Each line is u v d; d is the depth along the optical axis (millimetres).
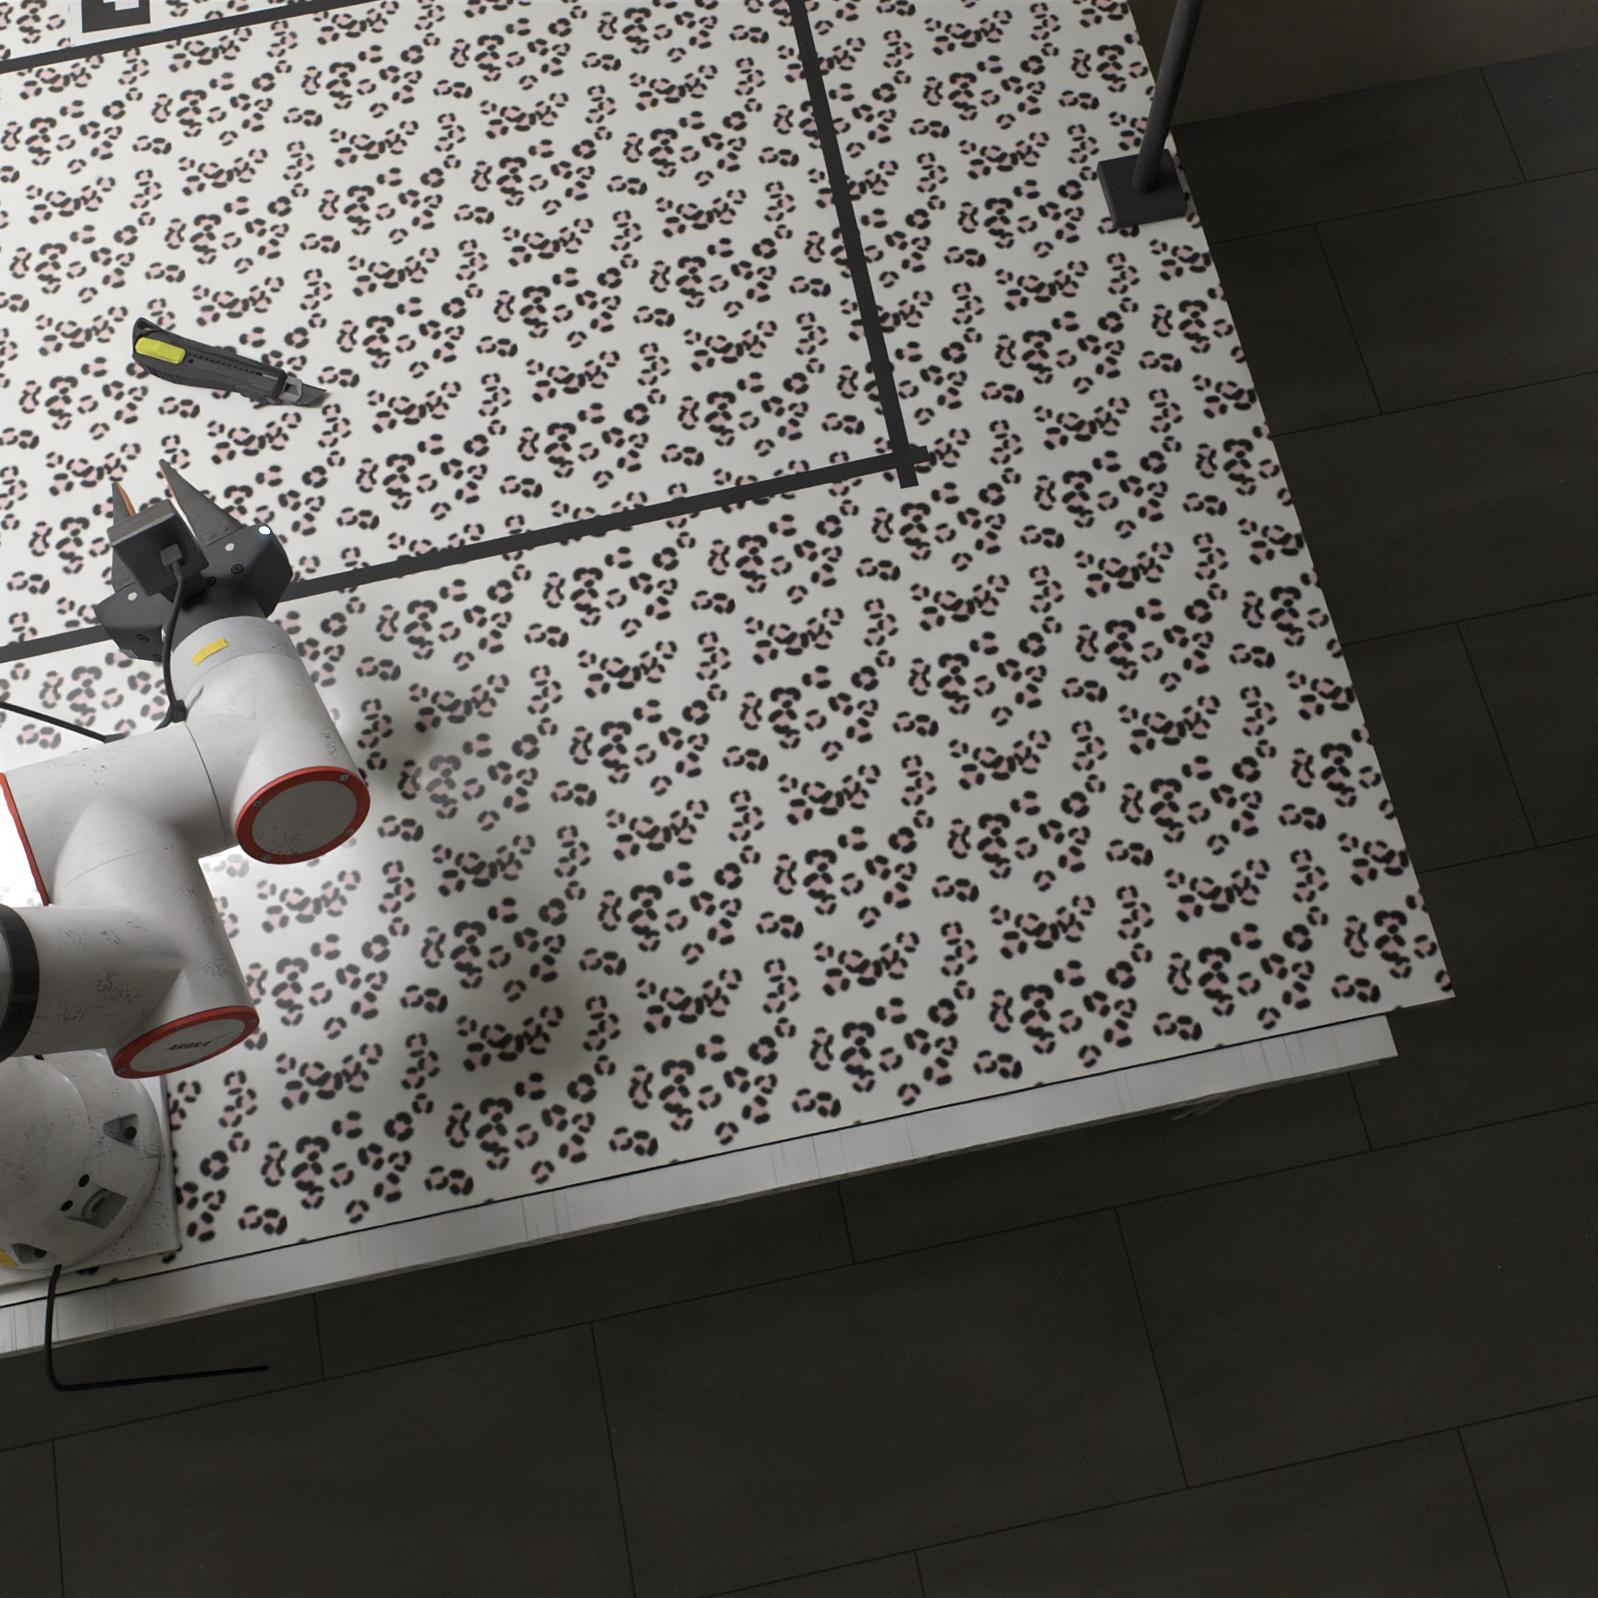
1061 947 1137
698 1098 1112
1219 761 1175
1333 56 2204
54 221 1336
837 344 1284
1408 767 1988
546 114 1356
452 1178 1100
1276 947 1134
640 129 1349
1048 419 1260
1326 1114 1867
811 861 1160
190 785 908
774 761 1183
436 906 1157
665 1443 1779
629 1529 1754
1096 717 1187
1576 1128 1856
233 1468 1782
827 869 1158
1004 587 1219
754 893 1154
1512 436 2117
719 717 1194
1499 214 2217
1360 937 1135
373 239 1323
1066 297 1292
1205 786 1170
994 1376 1792
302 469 1262
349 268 1316
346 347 1294
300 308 1305
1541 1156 1848
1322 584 2062
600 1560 1746
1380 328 2169
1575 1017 1893
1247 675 1194
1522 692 2013
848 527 1237
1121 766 1176
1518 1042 1886
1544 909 1932
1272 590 1213
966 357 1278
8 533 1252
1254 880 1148
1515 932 1924
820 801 1173
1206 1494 1751
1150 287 1293
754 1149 1104
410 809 1178
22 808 874
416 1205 1095
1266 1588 1723
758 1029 1125
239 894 1163
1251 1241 1828
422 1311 1826
